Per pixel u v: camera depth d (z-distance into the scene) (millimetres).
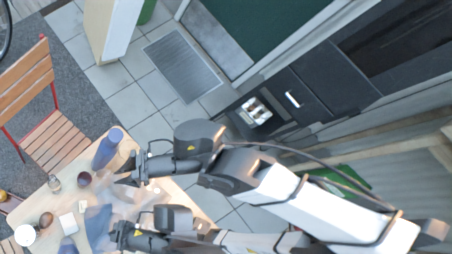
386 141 1043
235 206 1403
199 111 1509
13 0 1669
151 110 1514
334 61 816
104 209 665
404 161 1036
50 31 1625
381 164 1108
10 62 1588
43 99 1539
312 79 898
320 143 1205
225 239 476
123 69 1568
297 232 333
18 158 1473
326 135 1235
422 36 782
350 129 1131
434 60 641
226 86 1535
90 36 1541
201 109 1511
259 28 1224
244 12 1242
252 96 1356
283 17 1114
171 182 682
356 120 1097
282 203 252
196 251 247
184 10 1534
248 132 1320
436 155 724
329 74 847
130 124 1500
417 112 924
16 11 1653
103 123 1504
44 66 759
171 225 291
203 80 1543
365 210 226
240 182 266
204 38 1519
